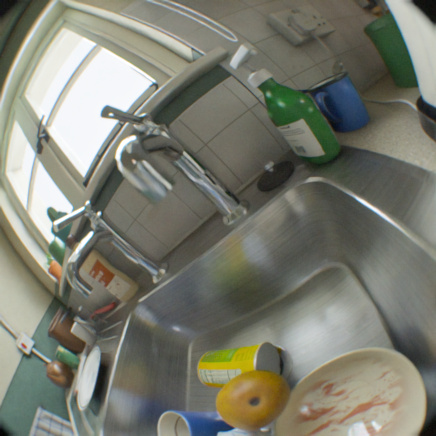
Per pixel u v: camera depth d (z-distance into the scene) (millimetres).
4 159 235
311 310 198
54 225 152
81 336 310
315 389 82
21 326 214
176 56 224
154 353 240
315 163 167
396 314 60
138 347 227
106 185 288
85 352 324
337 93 113
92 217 229
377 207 73
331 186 134
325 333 150
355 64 126
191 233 339
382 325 84
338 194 128
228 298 267
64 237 335
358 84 157
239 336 257
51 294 520
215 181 209
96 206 308
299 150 175
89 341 322
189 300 273
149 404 128
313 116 122
